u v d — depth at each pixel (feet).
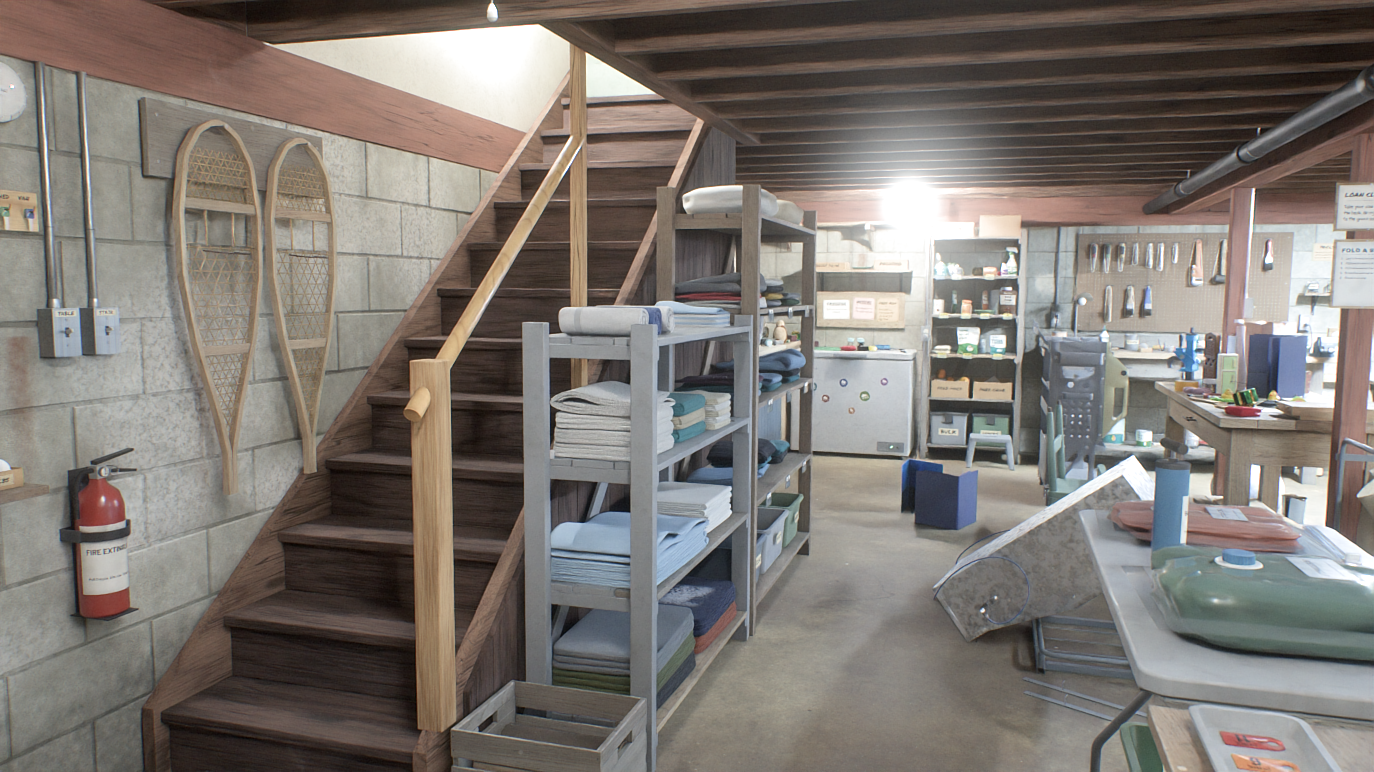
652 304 12.349
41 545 7.645
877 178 22.391
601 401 8.792
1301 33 9.449
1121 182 22.141
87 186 7.854
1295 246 23.846
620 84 16.302
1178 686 4.962
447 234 13.155
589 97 15.870
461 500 10.290
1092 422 19.708
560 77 16.334
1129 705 8.304
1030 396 25.949
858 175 21.206
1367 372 12.129
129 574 8.445
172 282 8.777
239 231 9.532
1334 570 5.506
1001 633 12.508
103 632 8.220
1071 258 25.340
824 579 14.778
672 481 12.506
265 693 9.003
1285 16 9.474
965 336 24.906
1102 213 25.020
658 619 9.974
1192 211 23.563
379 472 10.551
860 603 13.661
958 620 12.127
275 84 9.925
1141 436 23.780
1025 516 19.011
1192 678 4.956
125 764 8.482
